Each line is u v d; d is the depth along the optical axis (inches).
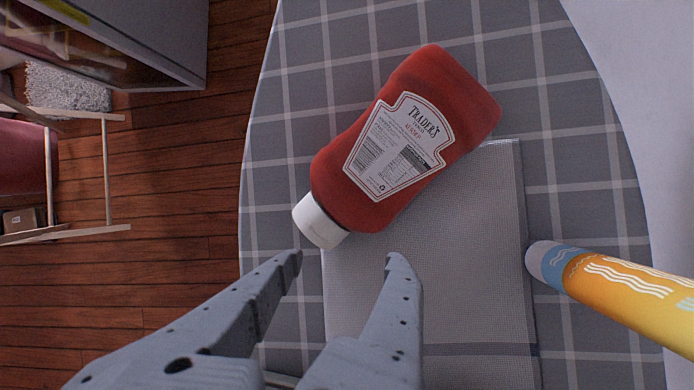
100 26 31.49
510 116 8.76
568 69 8.47
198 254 50.01
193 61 46.31
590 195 8.30
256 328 3.27
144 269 52.24
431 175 7.47
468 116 6.96
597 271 6.01
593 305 5.94
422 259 9.13
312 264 9.97
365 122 7.49
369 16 9.70
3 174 48.18
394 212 7.72
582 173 8.35
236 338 2.83
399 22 9.50
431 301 9.05
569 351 8.34
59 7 27.98
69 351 55.41
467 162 8.88
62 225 52.47
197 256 50.04
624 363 8.06
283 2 10.35
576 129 8.40
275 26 10.42
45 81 57.42
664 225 10.62
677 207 10.08
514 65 8.77
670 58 9.89
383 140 7.39
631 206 8.09
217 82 49.81
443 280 8.99
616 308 5.33
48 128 52.84
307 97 10.11
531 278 8.53
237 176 48.71
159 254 51.63
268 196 10.34
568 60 8.47
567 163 8.43
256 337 3.30
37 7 26.62
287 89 10.26
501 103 8.82
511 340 8.57
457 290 8.90
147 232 52.21
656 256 11.05
